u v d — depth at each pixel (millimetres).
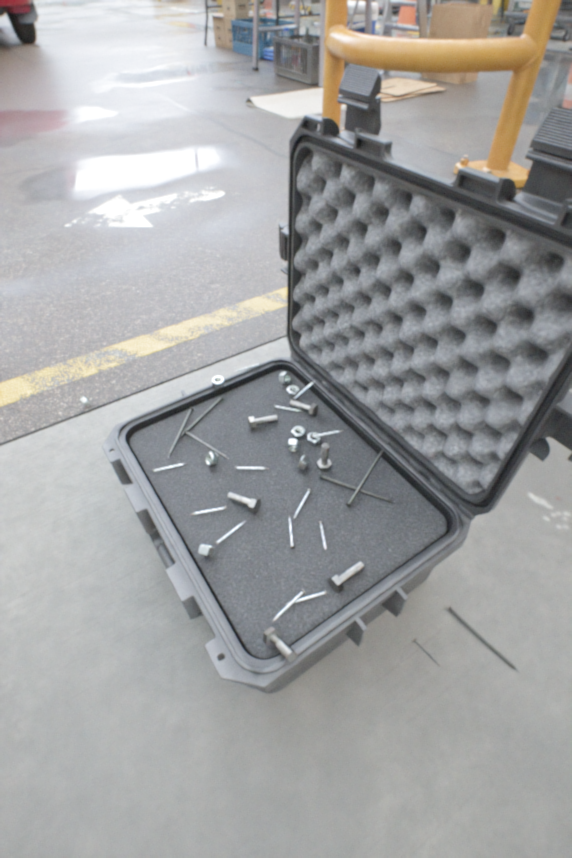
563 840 431
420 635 562
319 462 590
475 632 559
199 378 907
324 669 536
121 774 470
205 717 504
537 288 353
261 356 954
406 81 2802
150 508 540
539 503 693
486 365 435
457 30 2710
